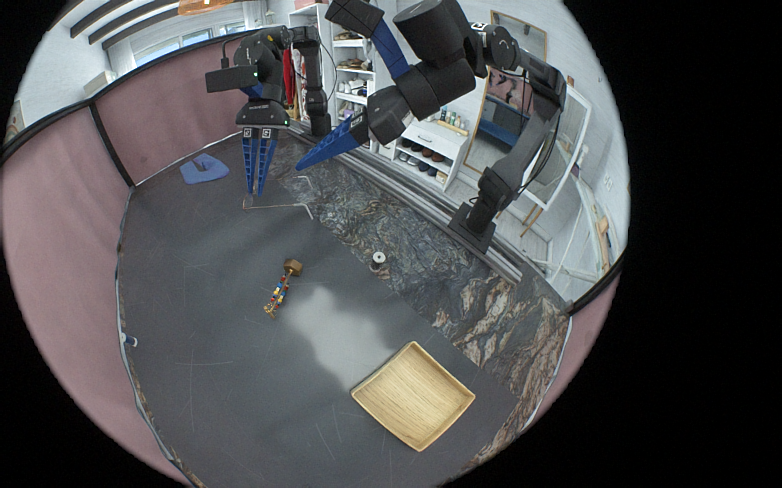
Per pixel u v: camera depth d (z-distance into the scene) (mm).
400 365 228
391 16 1255
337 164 683
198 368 231
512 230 1191
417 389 184
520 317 204
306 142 818
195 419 137
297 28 372
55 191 176
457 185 1724
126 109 552
